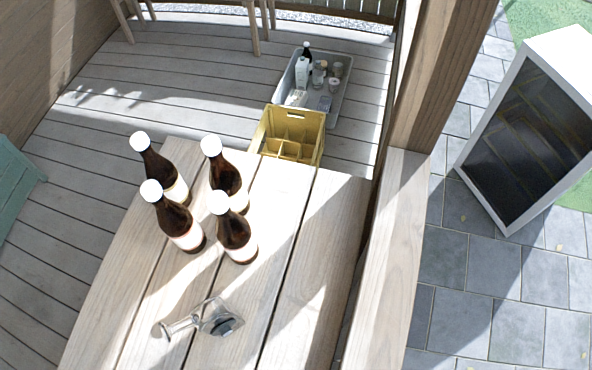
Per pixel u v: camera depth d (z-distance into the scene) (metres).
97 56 2.401
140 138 0.529
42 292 1.455
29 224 1.656
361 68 2.152
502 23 2.461
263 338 0.578
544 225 1.543
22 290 1.454
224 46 2.330
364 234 1.038
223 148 0.790
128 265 0.650
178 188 0.648
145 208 0.716
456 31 0.397
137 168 1.817
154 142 1.918
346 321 1.060
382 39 2.313
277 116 1.709
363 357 0.455
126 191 1.743
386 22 2.193
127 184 1.765
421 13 0.425
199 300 0.613
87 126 2.010
